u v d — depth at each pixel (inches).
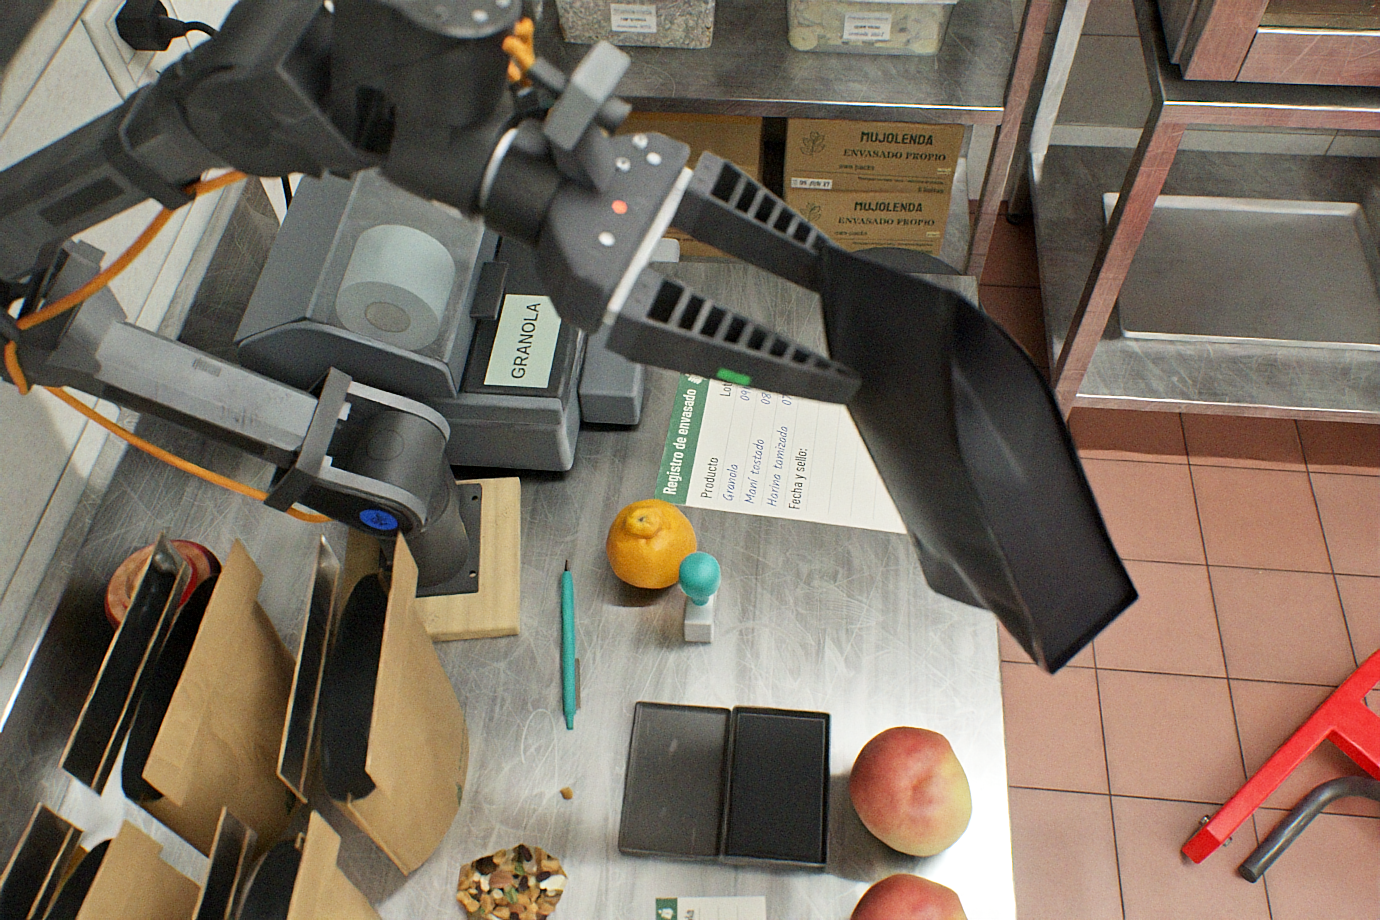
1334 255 79.53
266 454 30.68
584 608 35.75
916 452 20.87
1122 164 85.54
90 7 33.19
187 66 21.38
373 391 31.93
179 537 37.70
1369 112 53.86
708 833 31.58
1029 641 22.93
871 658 34.49
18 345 26.77
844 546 36.70
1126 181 59.87
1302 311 76.76
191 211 39.80
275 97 19.88
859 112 69.28
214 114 20.52
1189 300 77.63
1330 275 78.50
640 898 30.78
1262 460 79.19
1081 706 69.58
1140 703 69.56
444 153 21.02
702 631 34.23
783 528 37.16
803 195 79.49
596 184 21.10
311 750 26.31
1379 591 73.28
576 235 20.73
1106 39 81.35
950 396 19.31
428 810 29.59
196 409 29.50
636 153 22.37
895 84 69.67
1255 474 78.56
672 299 21.40
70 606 32.60
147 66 35.97
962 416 20.18
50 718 32.00
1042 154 86.44
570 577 36.02
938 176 77.25
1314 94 54.50
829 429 39.27
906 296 19.54
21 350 26.70
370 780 31.94
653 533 33.93
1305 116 54.38
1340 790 64.47
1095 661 71.20
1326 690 69.65
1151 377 74.19
